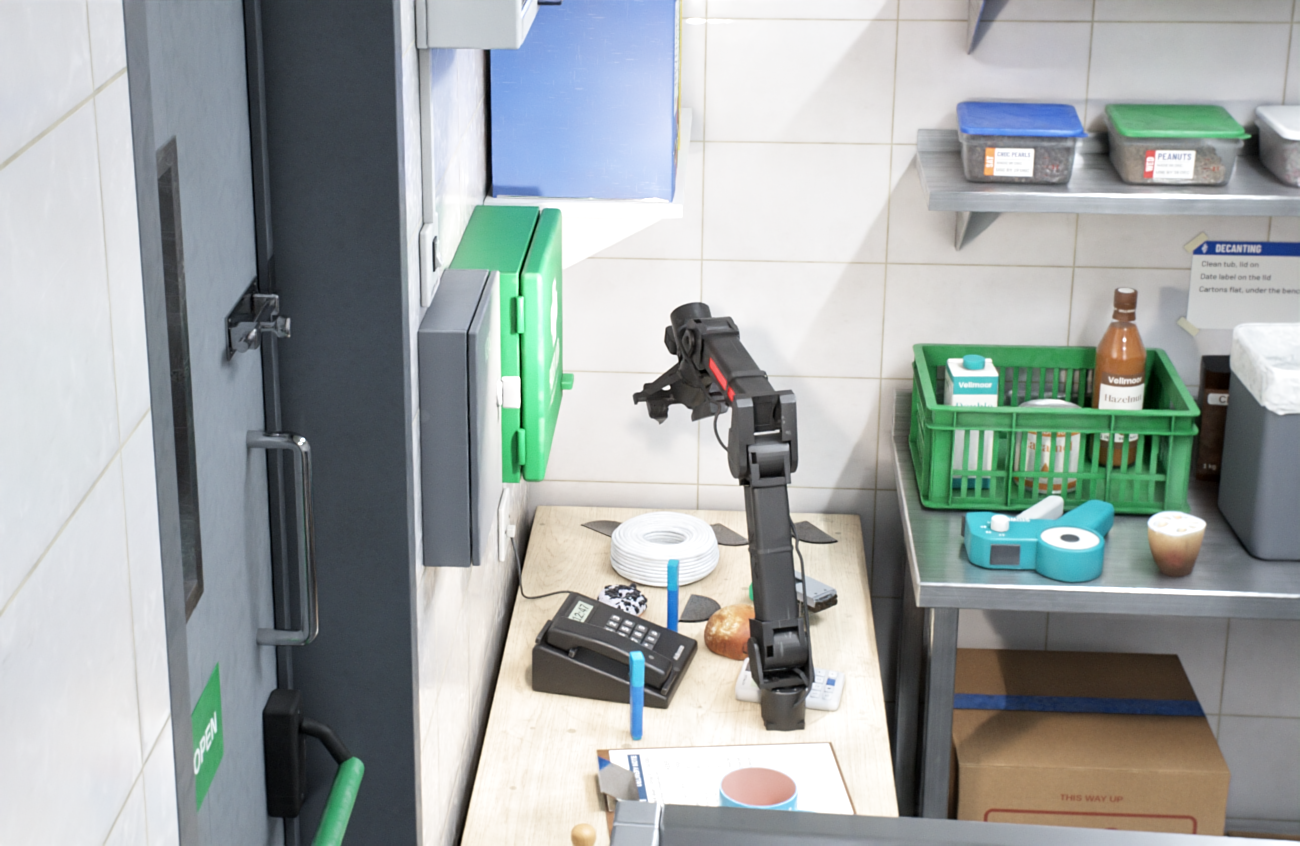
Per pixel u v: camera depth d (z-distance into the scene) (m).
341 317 2.255
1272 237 3.503
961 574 3.123
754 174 3.538
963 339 3.599
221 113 2.055
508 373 2.629
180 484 1.960
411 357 2.321
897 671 3.739
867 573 3.746
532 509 3.759
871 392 3.641
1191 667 3.753
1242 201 3.235
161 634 1.311
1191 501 3.369
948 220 3.536
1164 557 3.092
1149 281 3.542
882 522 3.714
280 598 2.336
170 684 1.332
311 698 2.400
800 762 2.914
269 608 2.322
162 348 1.294
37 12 1.054
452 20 2.288
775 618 2.987
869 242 3.559
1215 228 3.506
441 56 2.510
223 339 2.082
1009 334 3.590
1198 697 3.770
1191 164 3.266
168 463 1.314
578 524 3.661
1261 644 3.729
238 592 2.172
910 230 3.547
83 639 1.152
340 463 2.307
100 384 1.171
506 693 3.106
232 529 2.139
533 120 2.940
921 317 3.592
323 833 2.192
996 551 3.125
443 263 2.565
